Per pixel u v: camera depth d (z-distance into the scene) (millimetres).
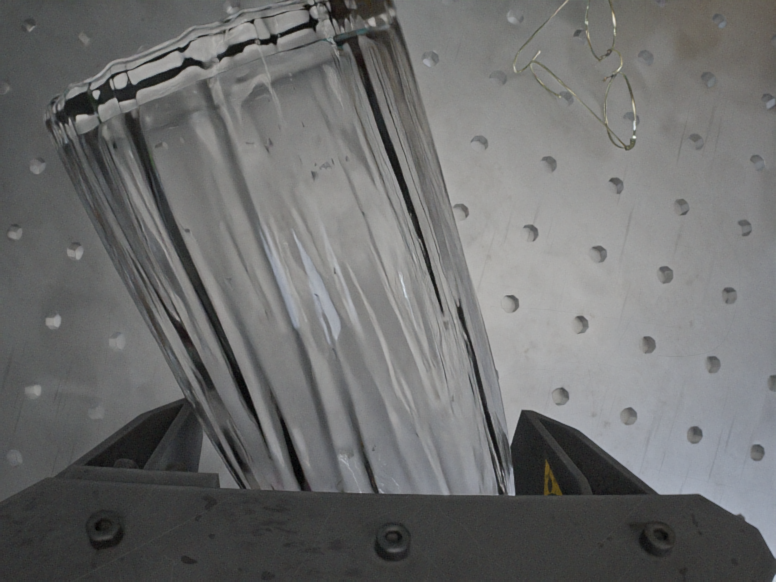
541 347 417
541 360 416
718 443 413
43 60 429
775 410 415
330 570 76
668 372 416
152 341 414
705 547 83
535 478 145
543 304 419
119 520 75
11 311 415
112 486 83
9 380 411
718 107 431
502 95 430
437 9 434
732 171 427
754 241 424
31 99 427
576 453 147
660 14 436
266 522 81
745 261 423
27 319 415
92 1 433
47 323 417
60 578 70
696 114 430
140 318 415
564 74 431
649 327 418
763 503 410
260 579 74
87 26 431
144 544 76
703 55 434
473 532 83
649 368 416
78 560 72
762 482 411
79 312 415
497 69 431
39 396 411
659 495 91
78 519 77
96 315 415
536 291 419
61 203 421
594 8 436
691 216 425
